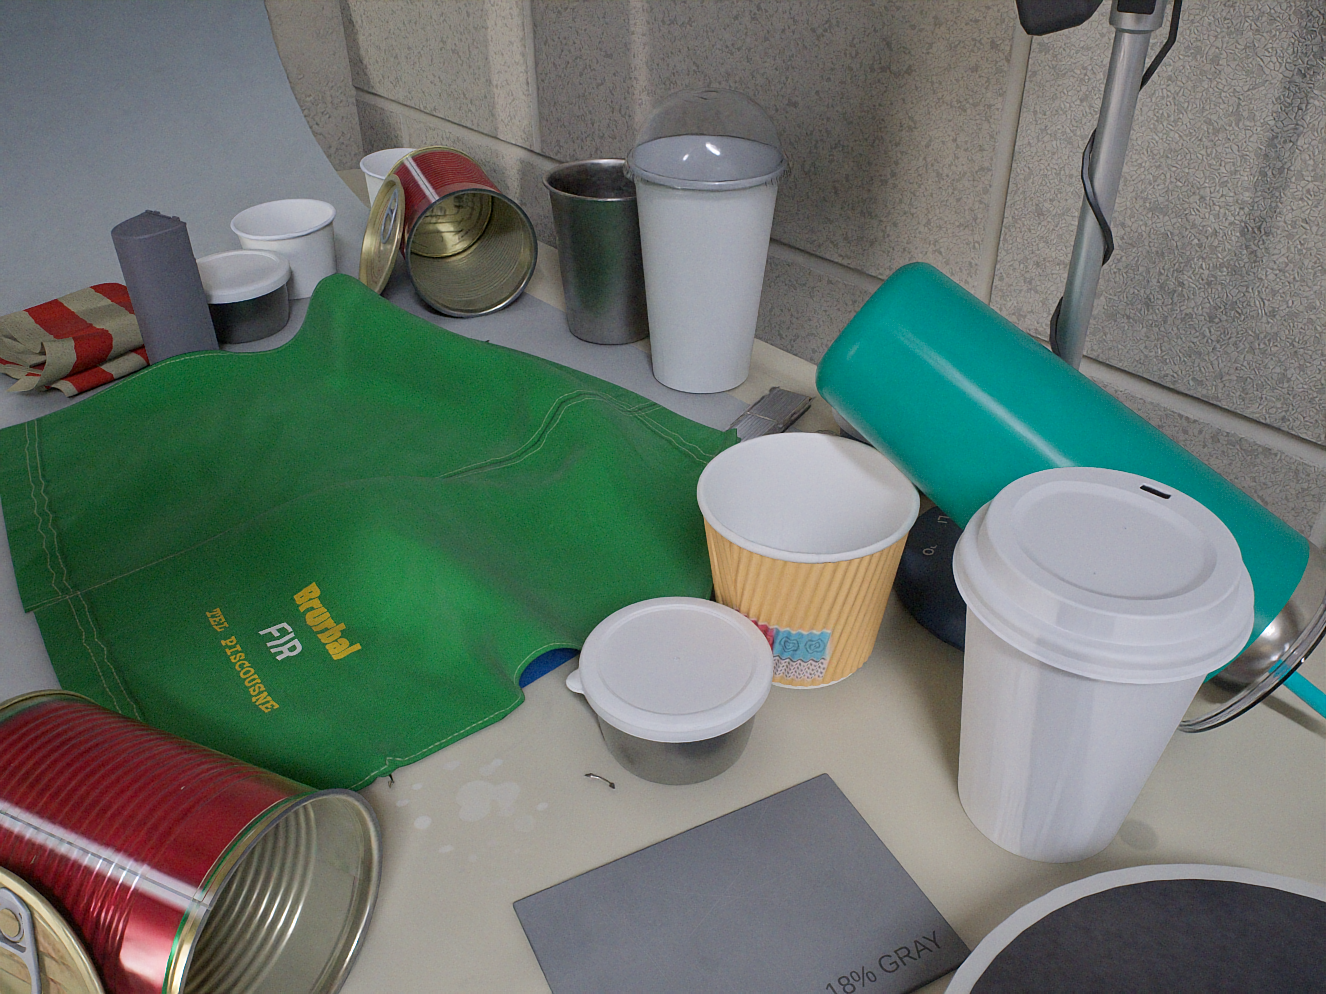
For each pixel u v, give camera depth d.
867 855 0.401
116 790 0.323
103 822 0.315
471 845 0.411
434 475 0.608
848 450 0.485
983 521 0.365
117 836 0.312
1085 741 0.352
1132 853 0.403
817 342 0.728
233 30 0.923
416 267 0.810
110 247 0.844
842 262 0.684
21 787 0.327
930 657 0.490
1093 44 0.514
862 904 0.385
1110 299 0.560
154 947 0.295
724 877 0.395
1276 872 0.395
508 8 0.828
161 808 0.318
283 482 0.605
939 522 0.543
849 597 0.439
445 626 0.489
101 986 0.296
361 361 0.675
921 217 0.627
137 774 0.329
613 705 0.411
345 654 0.492
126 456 0.629
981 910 0.385
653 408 0.664
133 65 0.880
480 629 0.464
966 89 0.573
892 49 0.597
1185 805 0.421
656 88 0.745
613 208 0.673
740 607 0.455
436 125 0.971
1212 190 0.500
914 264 0.432
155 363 0.681
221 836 0.309
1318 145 0.460
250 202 0.911
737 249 0.625
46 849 0.314
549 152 0.862
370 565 0.513
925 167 0.612
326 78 1.031
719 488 0.478
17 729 0.345
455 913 0.388
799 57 0.646
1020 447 0.407
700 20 0.691
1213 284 0.517
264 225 0.825
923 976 0.362
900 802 0.425
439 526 0.519
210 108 0.919
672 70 0.727
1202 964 0.321
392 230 0.776
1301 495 0.526
